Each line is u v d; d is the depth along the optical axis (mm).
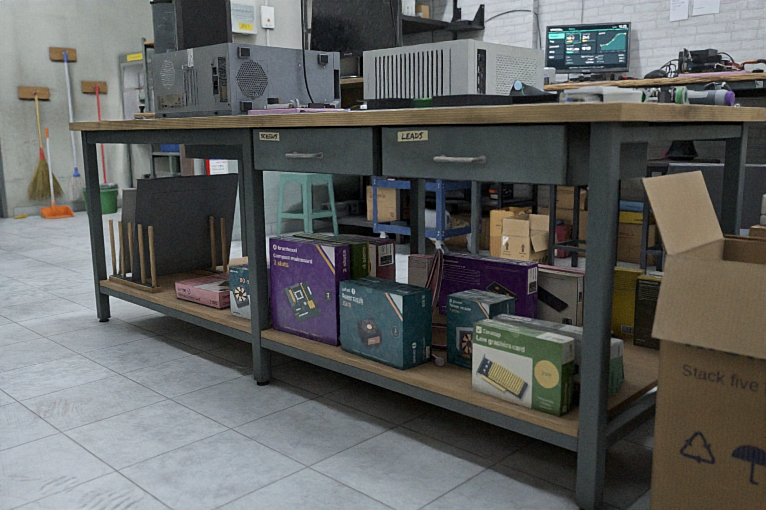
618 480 1488
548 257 3602
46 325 2742
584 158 1325
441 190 3848
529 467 1550
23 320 2819
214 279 2454
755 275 1097
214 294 2268
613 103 1168
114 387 2066
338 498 1429
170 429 1770
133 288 2598
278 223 4870
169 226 2644
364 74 2089
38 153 6376
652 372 1646
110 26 6715
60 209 6396
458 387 1567
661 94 1488
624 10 3949
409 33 4994
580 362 1434
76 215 6395
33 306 3046
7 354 2386
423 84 1973
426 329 1714
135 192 2653
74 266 3949
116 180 6937
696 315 1145
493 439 1692
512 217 3673
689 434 1213
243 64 1978
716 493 1196
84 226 5635
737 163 1727
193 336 2572
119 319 2818
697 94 1566
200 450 1652
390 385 1684
